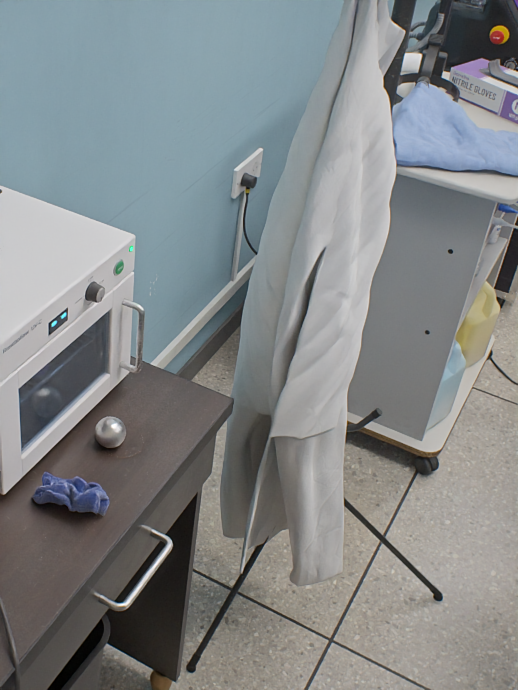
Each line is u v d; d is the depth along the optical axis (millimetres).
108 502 1166
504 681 1877
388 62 1306
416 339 2168
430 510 2240
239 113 2255
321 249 1352
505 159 1911
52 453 1266
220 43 2025
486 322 2470
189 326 2442
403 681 1867
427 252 2042
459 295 2053
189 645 1911
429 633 1960
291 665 1884
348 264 1390
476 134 1947
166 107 1905
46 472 1198
